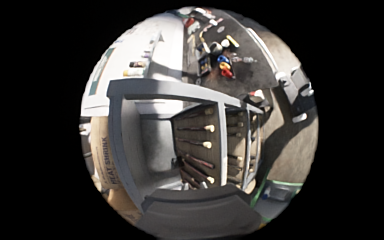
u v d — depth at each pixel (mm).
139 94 129
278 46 367
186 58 753
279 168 663
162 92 156
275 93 707
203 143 329
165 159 602
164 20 467
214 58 438
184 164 560
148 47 404
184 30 718
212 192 63
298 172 376
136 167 167
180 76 736
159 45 546
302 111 342
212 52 380
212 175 318
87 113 199
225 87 413
